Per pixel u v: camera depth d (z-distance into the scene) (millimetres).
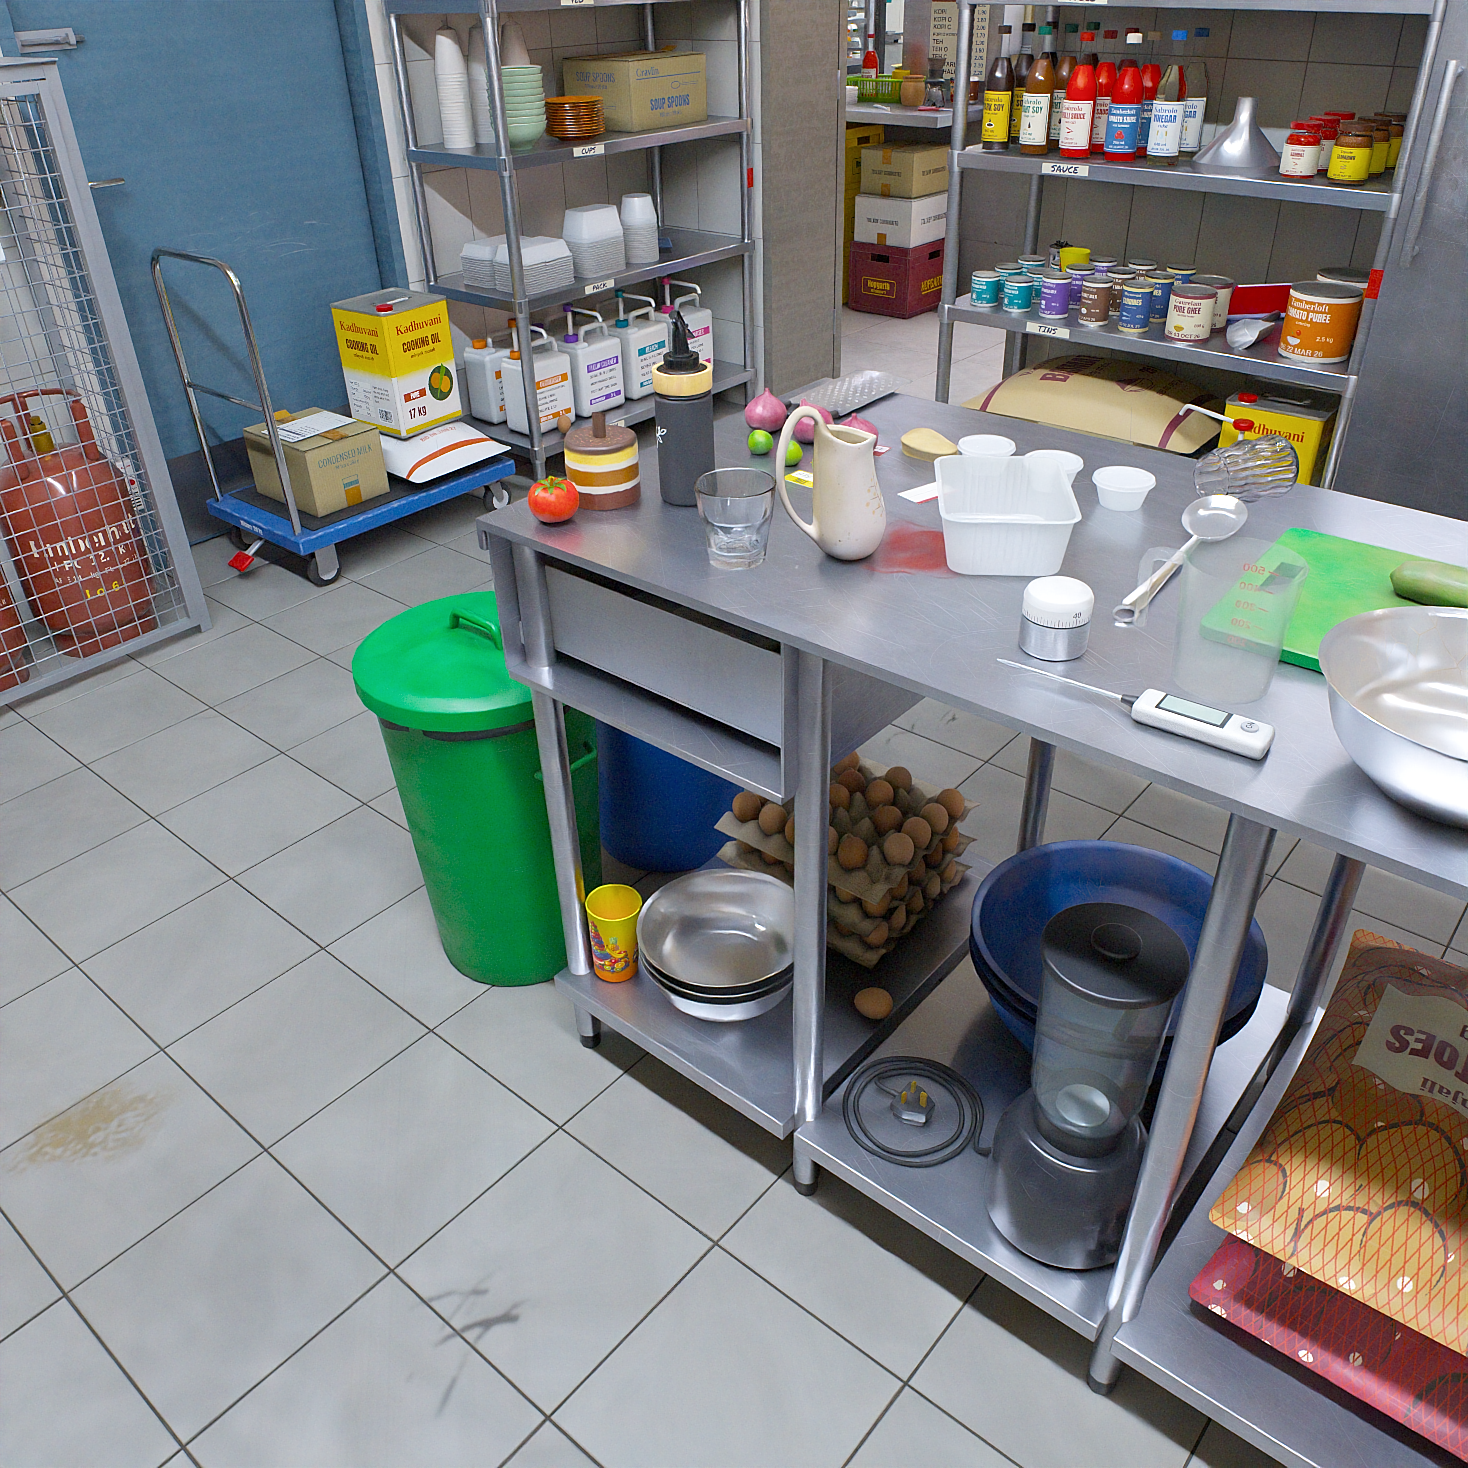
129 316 3158
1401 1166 1146
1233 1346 1286
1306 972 1633
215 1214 1636
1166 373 3252
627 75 3552
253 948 2082
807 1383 1427
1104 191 3307
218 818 2402
